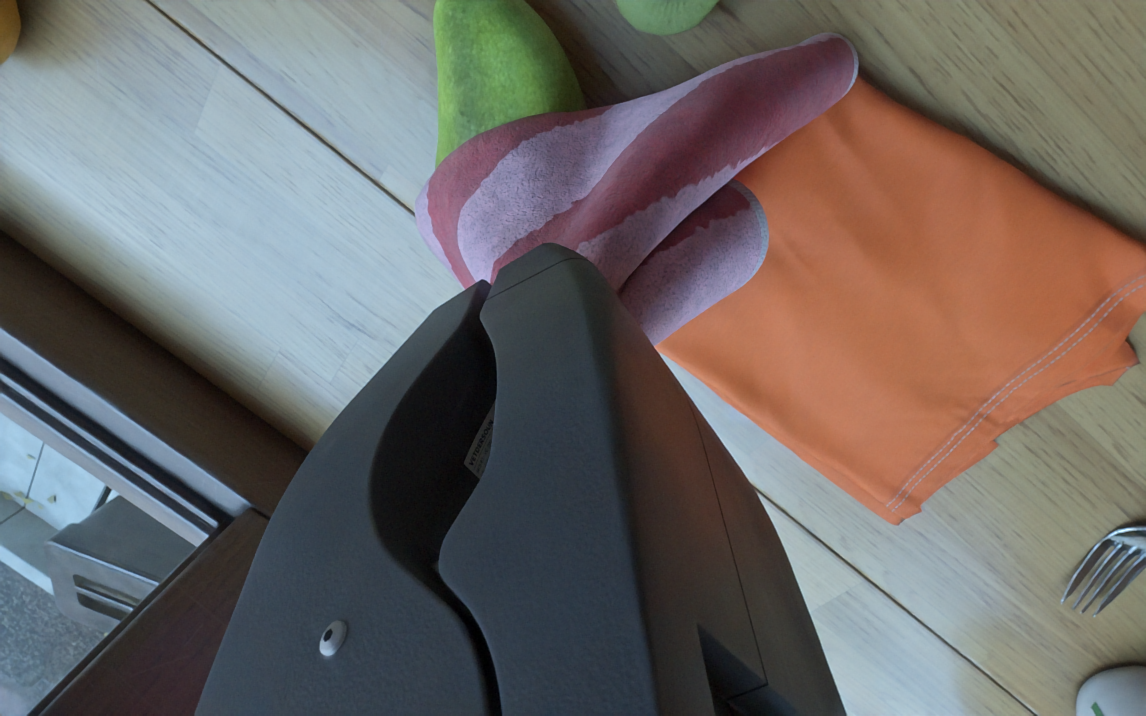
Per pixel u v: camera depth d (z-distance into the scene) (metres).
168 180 0.324
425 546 0.084
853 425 0.297
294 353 0.360
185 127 0.308
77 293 0.368
